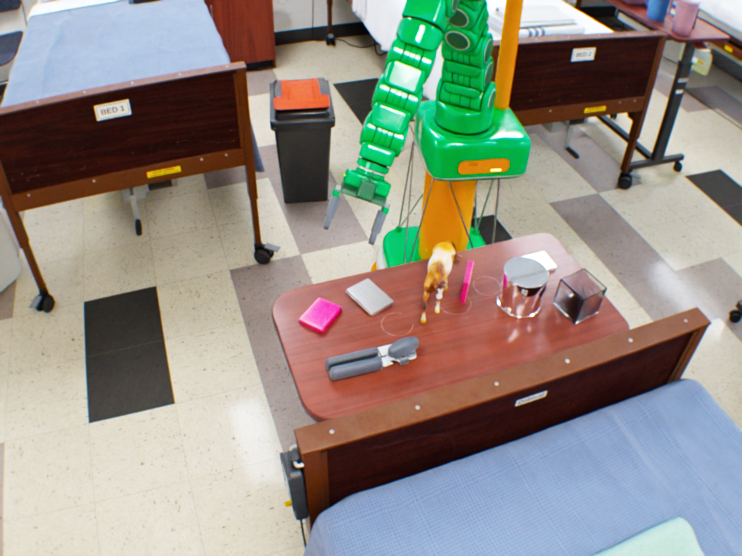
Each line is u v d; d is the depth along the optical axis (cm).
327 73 399.3
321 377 126.0
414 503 109.8
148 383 213.2
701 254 269.4
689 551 98.4
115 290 247.5
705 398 126.0
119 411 203.9
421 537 104.8
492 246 157.2
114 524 173.1
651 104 382.1
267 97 373.2
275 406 207.6
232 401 208.7
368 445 110.7
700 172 322.3
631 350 121.2
